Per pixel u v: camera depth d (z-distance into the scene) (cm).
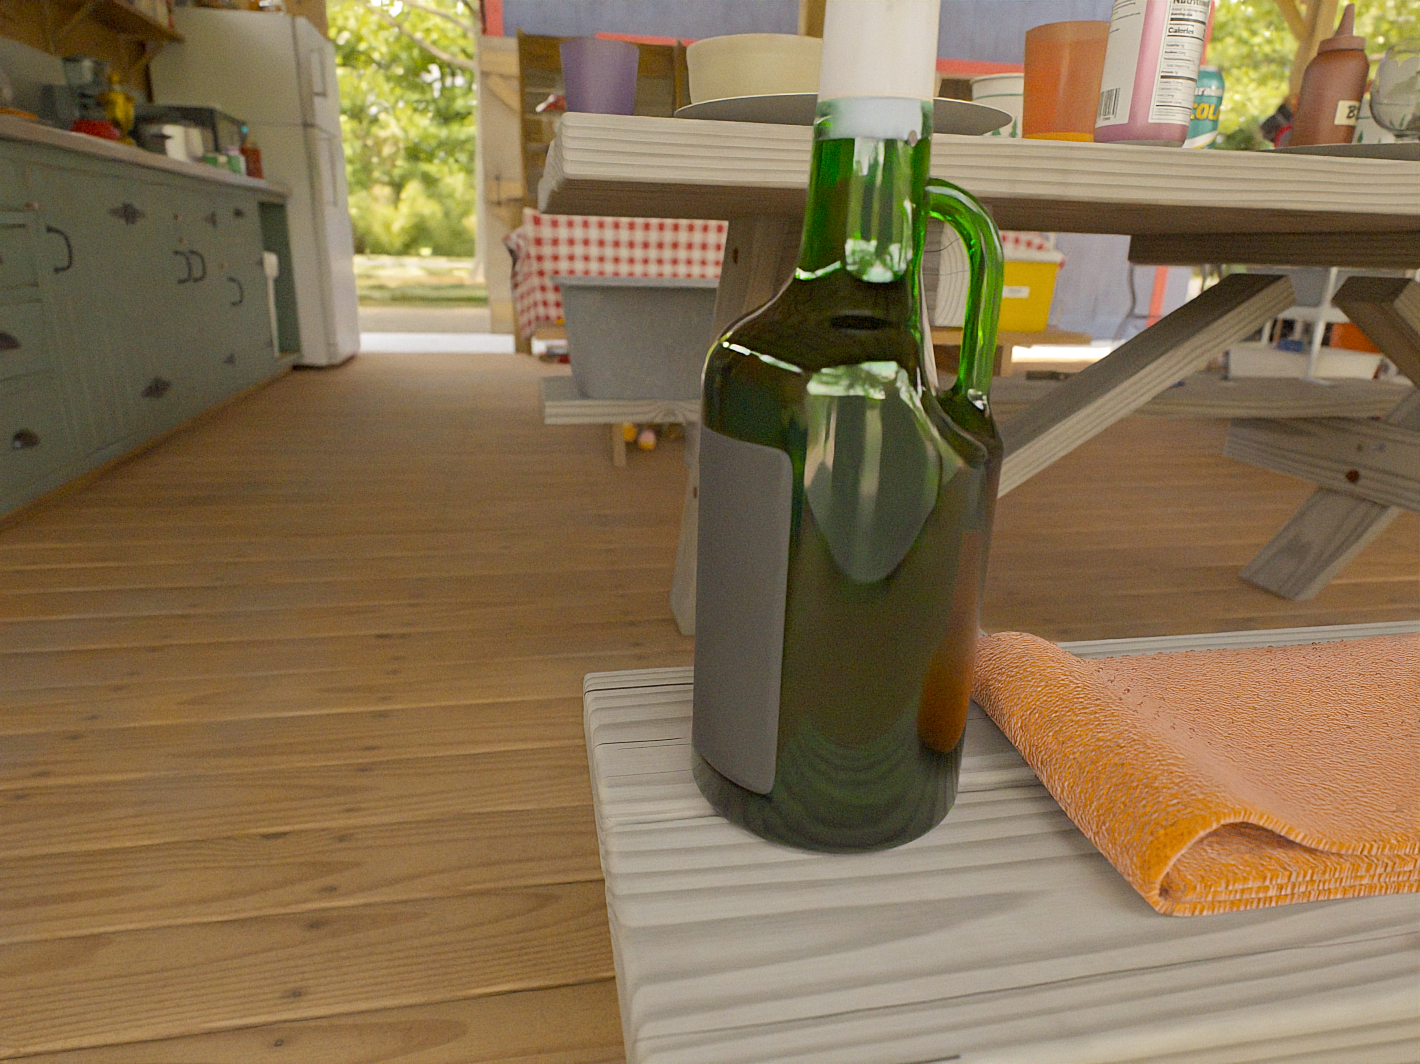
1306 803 36.5
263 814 108.7
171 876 97.8
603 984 85.1
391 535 213.6
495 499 245.3
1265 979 30.6
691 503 148.7
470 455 295.0
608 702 47.8
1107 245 761.7
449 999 83.7
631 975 30.1
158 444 295.3
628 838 36.9
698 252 300.4
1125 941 32.1
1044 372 179.9
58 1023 79.3
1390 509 166.2
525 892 97.0
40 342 213.6
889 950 31.4
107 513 223.3
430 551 202.5
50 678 140.2
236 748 122.6
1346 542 175.1
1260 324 101.9
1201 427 384.1
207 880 97.4
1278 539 191.1
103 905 93.3
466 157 3745.2
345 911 93.5
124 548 198.8
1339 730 42.9
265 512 228.0
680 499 250.6
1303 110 96.5
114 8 351.1
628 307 135.3
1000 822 38.7
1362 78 93.6
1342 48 93.5
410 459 287.2
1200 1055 28.7
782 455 31.4
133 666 144.9
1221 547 222.1
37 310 212.8
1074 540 224.3
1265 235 108.7
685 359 140.4
